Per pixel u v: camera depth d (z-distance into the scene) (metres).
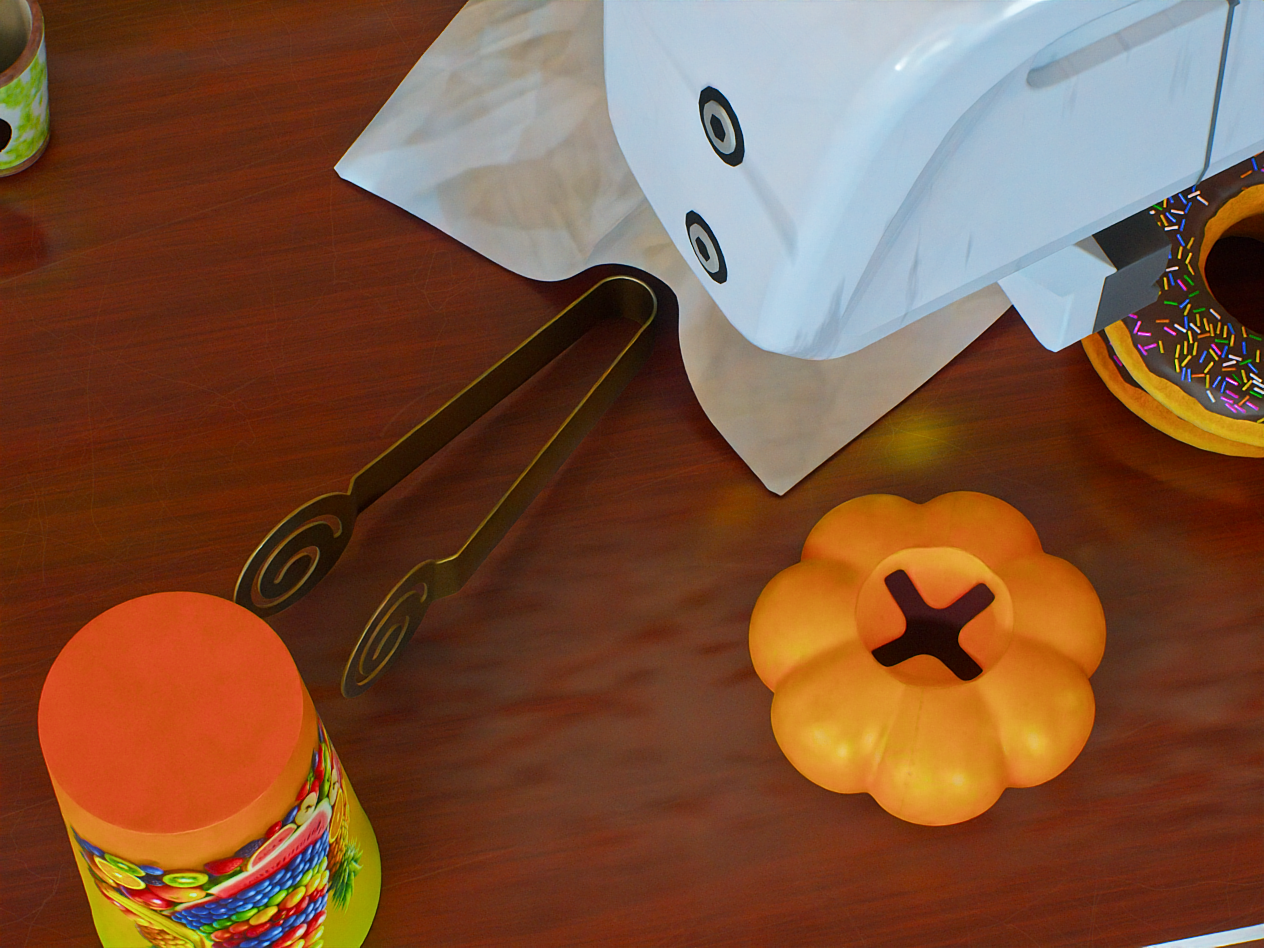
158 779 0.773
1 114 0.961
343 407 0.961
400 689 0.919
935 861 0.893
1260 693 0.914
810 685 0.869
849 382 0.959
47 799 0.906
